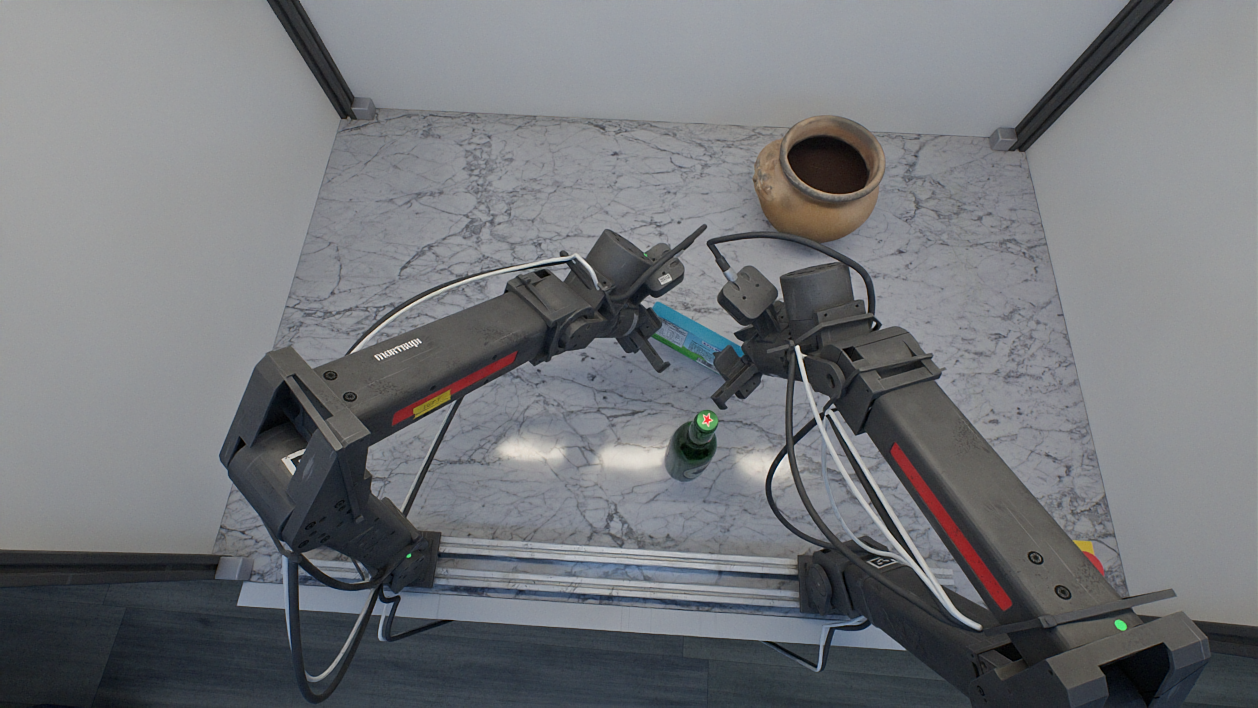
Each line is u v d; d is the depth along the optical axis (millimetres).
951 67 852
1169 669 293
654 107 962
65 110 522
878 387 414
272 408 383
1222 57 644
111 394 585
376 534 503
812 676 1365
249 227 777
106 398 579
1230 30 637
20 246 491
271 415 387
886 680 1362
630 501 765
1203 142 661
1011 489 358
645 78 906
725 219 922
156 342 636
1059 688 288
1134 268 743
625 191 941
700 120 984
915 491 399
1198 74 671
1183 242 678
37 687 1356
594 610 720
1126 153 765
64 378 535
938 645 426
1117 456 753
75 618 1409
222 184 723
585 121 993
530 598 723
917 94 903
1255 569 581
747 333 681
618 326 618
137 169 600
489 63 897
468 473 778
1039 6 755
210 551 738
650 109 967
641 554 722
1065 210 870
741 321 567
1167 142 706
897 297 872
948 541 376
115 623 1405
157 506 650
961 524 357
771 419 805
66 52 520
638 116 984
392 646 1387
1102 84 812
